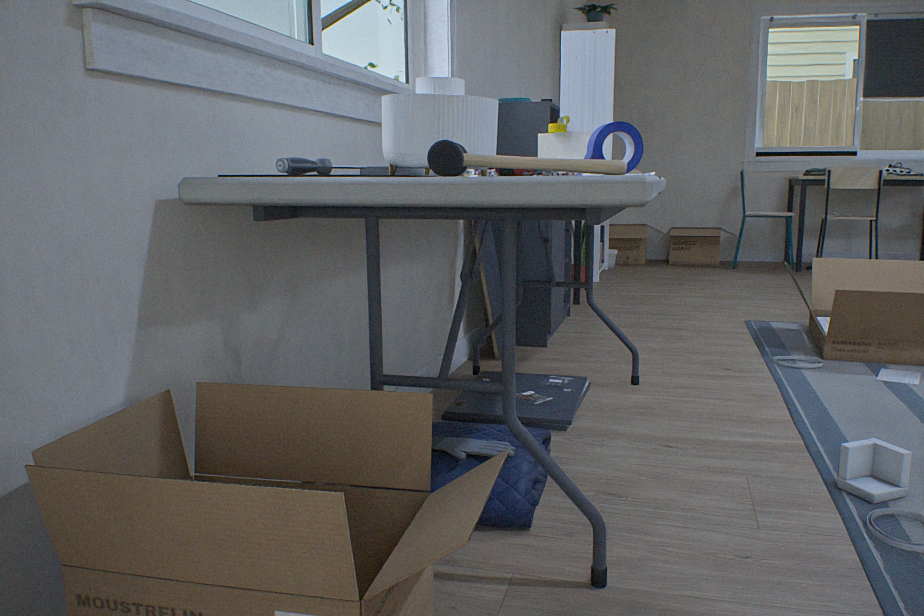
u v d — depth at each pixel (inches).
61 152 40.08
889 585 52.74
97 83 42.39
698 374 111.58
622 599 52.05
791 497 68.48
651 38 261.08
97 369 43.35
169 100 48.63
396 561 35.18
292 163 46.68
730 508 66.29
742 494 69.21
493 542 60.21
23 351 38.16
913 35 241.17
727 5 253.20
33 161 38.27
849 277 141.25
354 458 44.96
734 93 257.28
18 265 37.65
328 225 71.52
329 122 71.06
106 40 42.04
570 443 82.49
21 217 37.70
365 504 44.97
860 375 109.75
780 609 50.56
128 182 45.26
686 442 82.84
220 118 54.16
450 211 51.70
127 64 43.82
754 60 253.63
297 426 45.67
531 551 58.75
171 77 47.77
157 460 44.09
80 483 33.15
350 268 76.73
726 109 258.77
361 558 45.64
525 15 159.08
